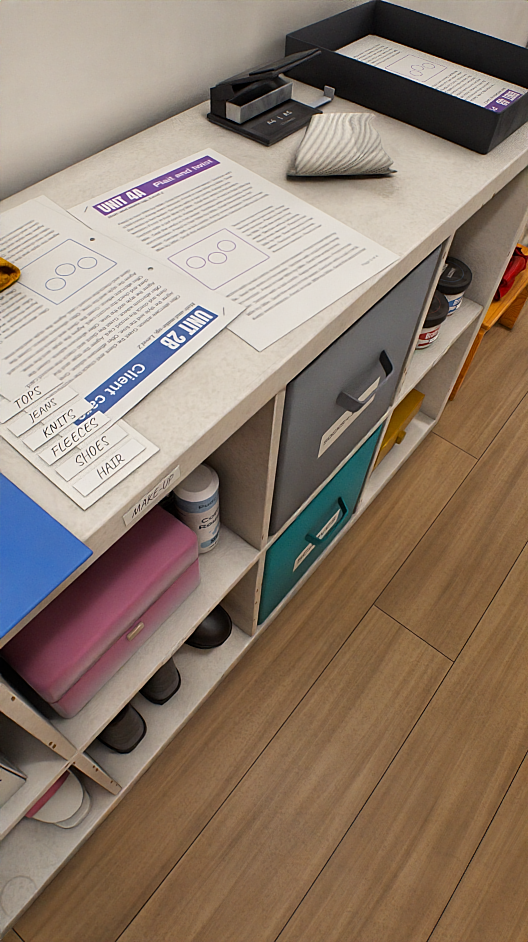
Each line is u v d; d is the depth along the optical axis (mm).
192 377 510
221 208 654
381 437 1069
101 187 669
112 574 665
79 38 626
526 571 1275
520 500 1379
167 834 964
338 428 804
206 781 1014
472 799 1017
